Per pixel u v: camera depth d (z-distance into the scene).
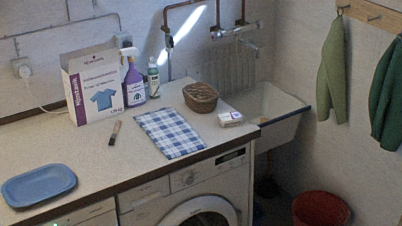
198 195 2.116
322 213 2.753
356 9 2.221
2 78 2.096
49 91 2.229
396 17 2.054
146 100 2.305
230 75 2.697
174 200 2.043
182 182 2.019
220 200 2.140
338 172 2.658
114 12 2.228
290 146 2.958
